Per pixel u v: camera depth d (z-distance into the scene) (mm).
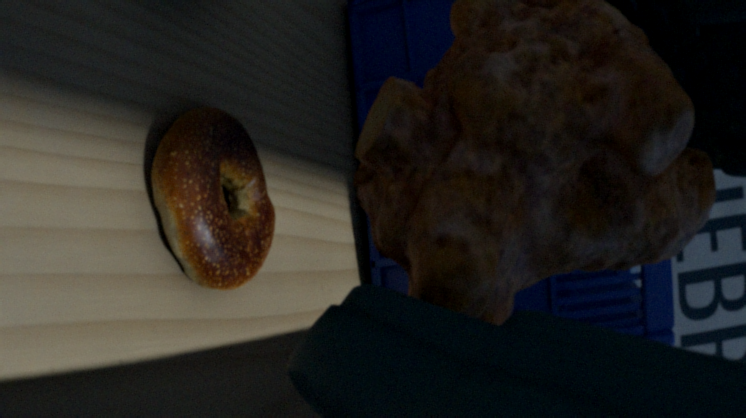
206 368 294
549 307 449
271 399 350
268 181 380
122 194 249
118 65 251
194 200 264
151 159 271
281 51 413
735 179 2236
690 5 50
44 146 203
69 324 207
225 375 309
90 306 221
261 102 380
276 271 377
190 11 310
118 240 243
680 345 2316
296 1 443
